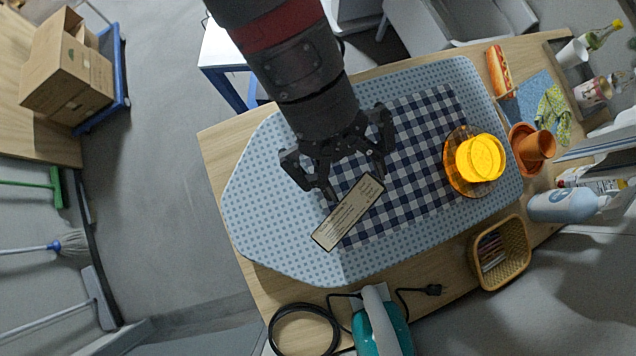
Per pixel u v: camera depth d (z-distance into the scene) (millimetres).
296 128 253
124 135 1408
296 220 446
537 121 525
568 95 531
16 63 860
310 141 280
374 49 1449
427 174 452
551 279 369
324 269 438
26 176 910
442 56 547
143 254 1333
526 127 508
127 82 1448
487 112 465
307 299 495
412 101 466
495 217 508
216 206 1361
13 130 831
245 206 449
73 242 1076
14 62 845
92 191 1373
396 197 448
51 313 801
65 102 1027
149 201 1365
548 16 641
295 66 194
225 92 841
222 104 1419
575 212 355
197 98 1425
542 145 471
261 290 497
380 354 309
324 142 283
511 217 446
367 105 466
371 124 461
